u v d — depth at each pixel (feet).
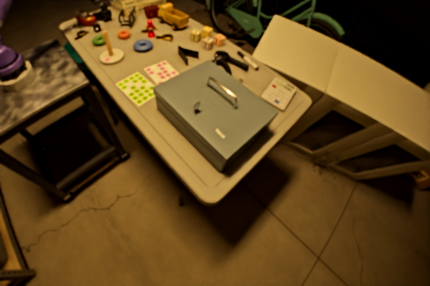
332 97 2.582
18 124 1.846
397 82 2.612
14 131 1.846
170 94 1.698
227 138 1.514
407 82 2.610
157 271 3.095
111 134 3.227
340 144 3.531
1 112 1.832
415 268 3.401
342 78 2.644
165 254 3.268
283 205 4.030
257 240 3.583
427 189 4.684
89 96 2.404
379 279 3.271
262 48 2.825
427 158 2.394
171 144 1.768
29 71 2.060
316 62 2.733
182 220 3.638
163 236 3.434
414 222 4.056
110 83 2.102
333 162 4.098
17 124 1.827
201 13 8.553
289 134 4.329
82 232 3.244
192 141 1.719
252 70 2.529
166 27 2.915
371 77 2.643
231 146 1.478
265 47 2.830
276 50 2.809
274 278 3.223
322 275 3.296
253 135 1.565
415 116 2.434
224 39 2.689
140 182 3.941
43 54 2.455
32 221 3.164
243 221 3.760
